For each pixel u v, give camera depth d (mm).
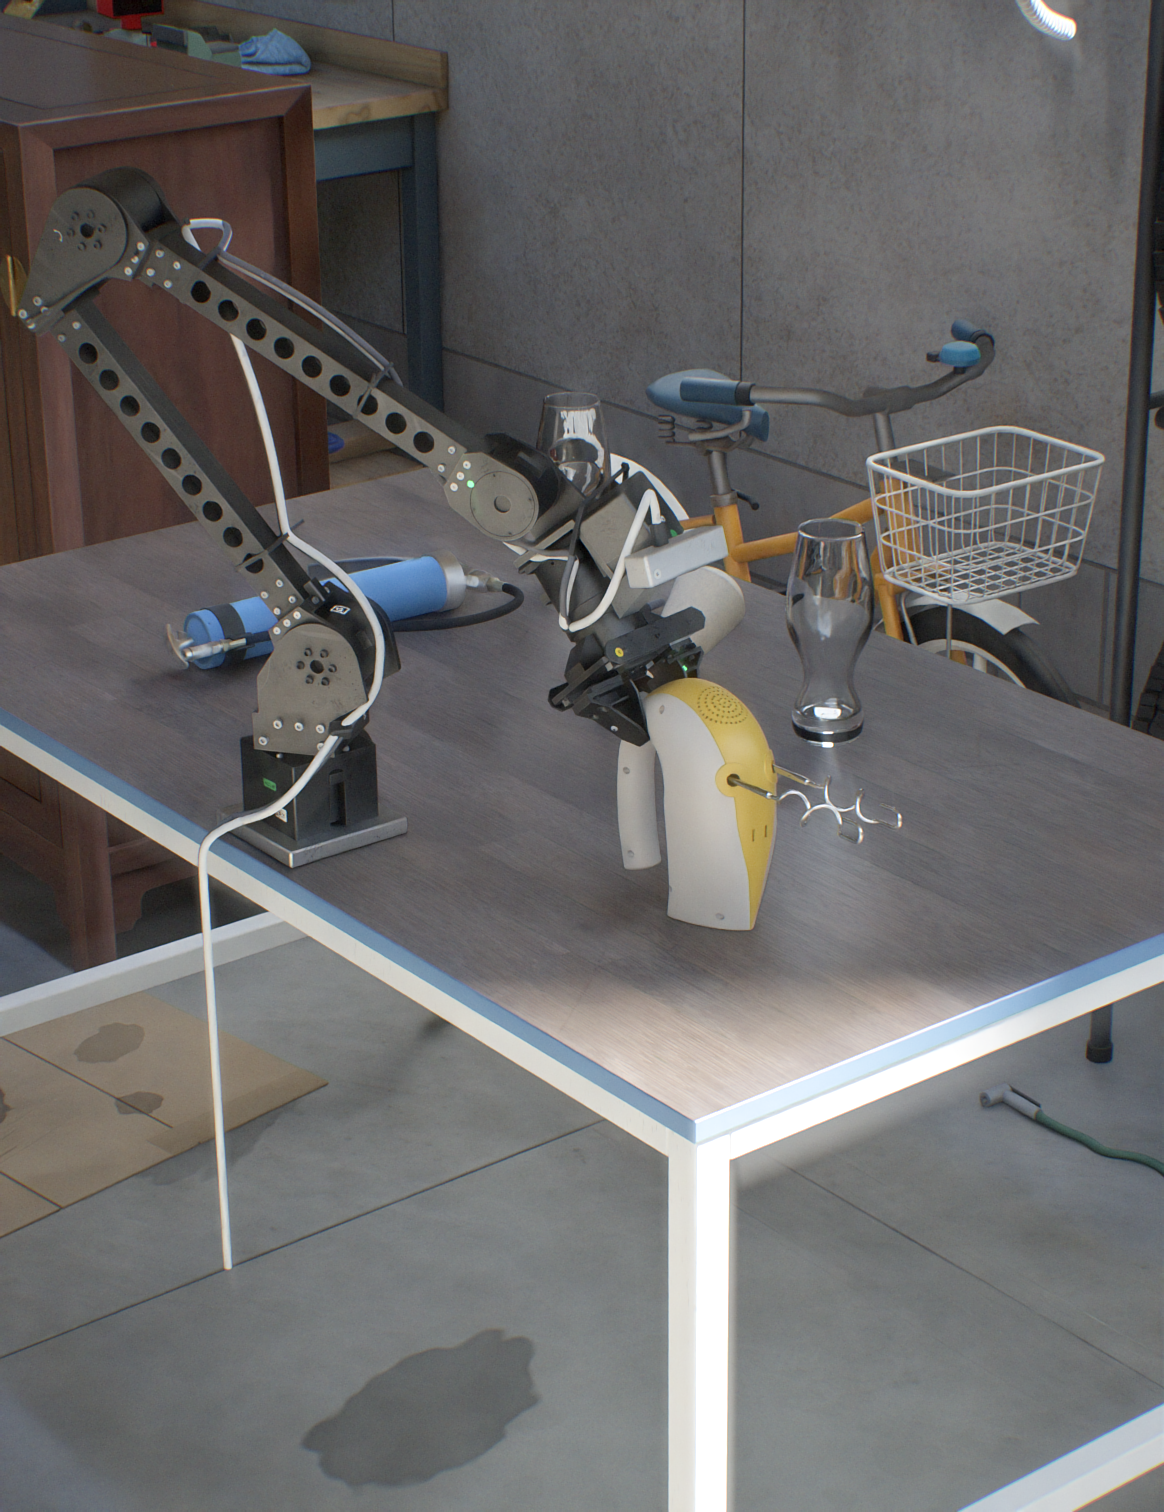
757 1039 2239
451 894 2481
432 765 2736
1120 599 3474
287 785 2538
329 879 2513
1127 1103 3599
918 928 2407
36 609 3144
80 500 3686
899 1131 3547
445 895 2480
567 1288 3248
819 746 2762
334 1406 3053
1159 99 3256
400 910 2455
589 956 2371
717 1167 2172
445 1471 2949
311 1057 3742
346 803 2569
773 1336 3156
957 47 4156
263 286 3769
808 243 4494
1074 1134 3515
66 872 3878
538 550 2413
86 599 3170
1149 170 3286
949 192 4235
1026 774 2693
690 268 4726
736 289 4650
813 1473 2936
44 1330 3190
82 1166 3497
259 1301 3235
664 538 2343
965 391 4306
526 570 2441
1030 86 4066
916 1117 3577
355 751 2558
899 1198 3407
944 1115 3580
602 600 2360
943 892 2469
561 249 4978
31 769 3887
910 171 4287
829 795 2657
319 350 2424
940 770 2705
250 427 3818
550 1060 2278
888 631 3937
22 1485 2940
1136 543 3446
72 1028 3815
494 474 2402
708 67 4578
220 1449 2989
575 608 2420
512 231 5074
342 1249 3328
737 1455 2965
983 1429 2998
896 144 4296
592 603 2410
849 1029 2251
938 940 2387
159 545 3332
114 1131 3571
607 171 4833
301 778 2504
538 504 2399
